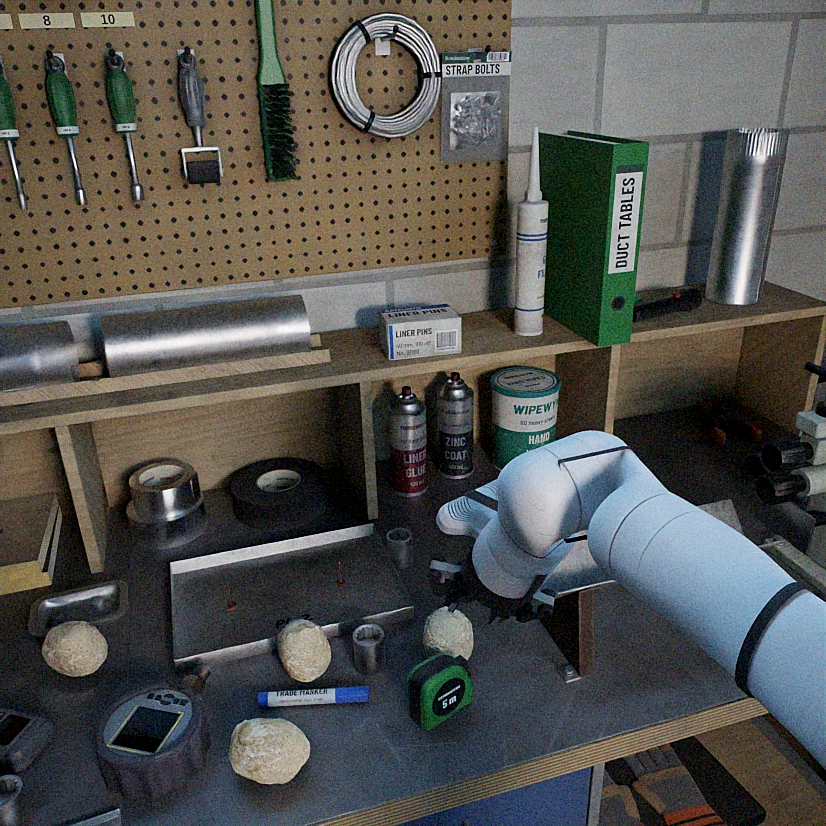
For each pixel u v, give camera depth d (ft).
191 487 4.052
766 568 1.338
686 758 5.210
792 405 4.950
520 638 3.319
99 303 4.068
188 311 3.768
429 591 3.633
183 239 4.007
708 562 1.408
